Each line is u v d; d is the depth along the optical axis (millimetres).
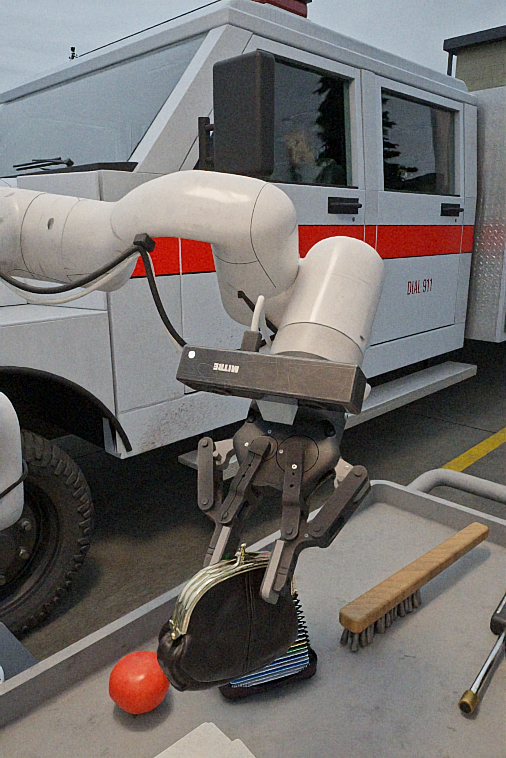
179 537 2399
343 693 575
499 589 738
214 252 478
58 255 522
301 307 461
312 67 2375
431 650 632
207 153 1922
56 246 519
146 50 2328
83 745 518
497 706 558
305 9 2563
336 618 685
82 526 1871
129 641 625
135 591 2044
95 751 512
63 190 1772
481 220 3576
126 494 2789
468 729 533
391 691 577
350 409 358
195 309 2062
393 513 935
